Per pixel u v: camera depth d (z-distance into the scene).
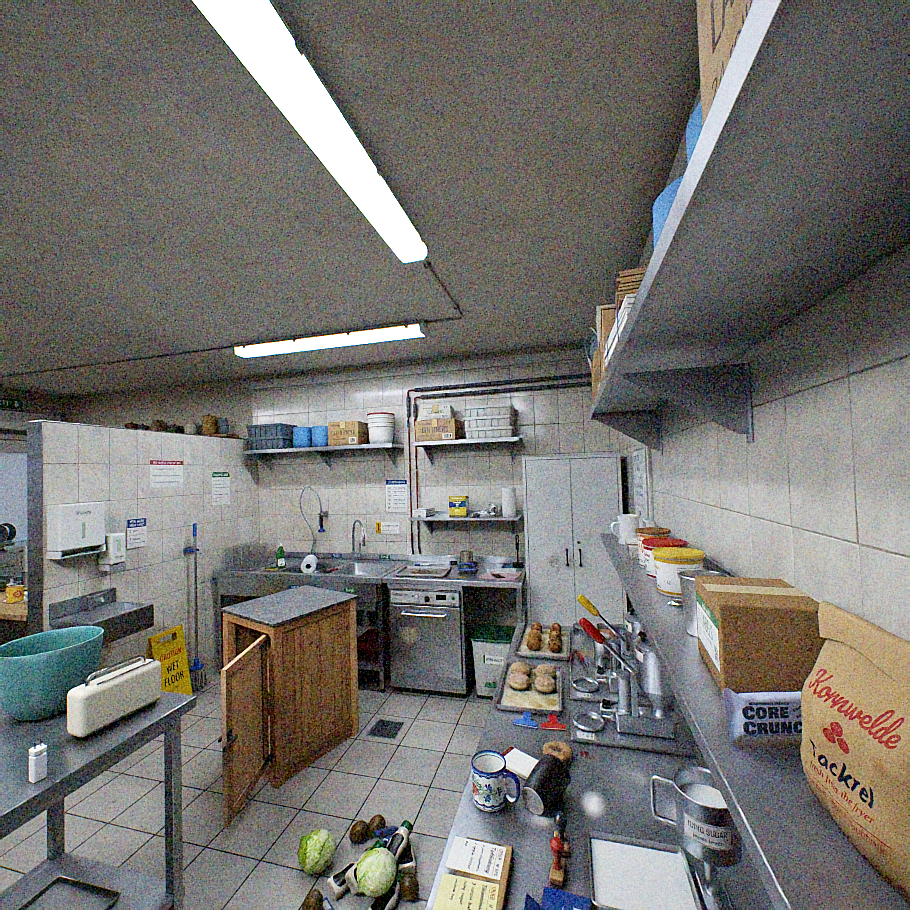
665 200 0.723
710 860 0.668
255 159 1.423
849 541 0.670
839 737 0.365
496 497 3.799
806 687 0.417
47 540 2.621
